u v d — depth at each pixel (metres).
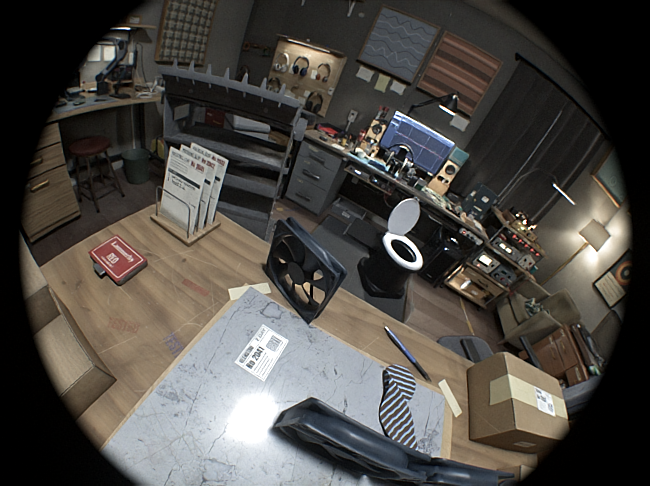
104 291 0.263
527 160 1.663
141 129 1.599
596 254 1.492
